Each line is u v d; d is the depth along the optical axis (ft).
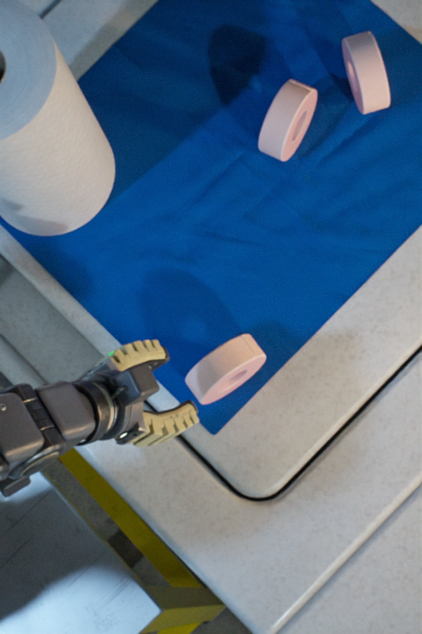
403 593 3.326
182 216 3.607
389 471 3.389
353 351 3.463
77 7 3.810
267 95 3.663
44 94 2.921
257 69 3.685
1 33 2.971
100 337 3.564
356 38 3.458
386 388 3.454
